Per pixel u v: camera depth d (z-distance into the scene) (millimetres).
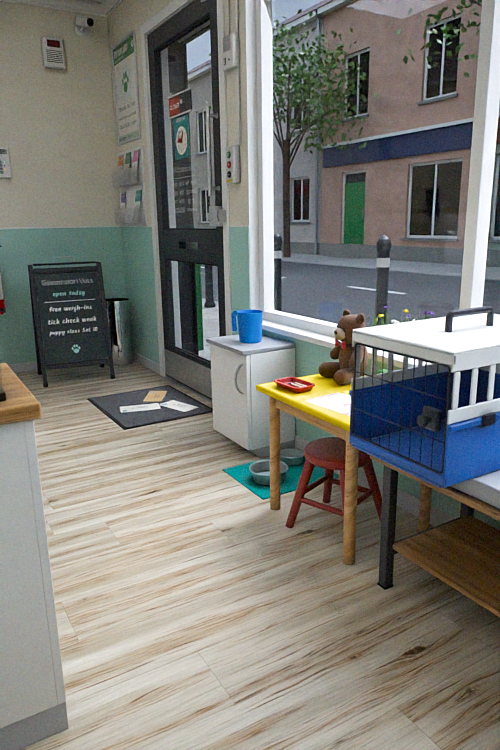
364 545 1924
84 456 2697
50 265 4182
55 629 1179
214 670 1400
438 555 1607
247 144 2729
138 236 4096
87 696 1330
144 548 1928
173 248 3631
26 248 4077
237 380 2588
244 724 1249
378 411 1584
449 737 1209
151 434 2961
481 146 1734
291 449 2633
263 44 2616
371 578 1747
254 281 2898
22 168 3963
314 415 1794
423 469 1337
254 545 1935
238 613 1602
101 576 1780
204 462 2607
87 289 3936
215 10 2806
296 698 1314
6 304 4089
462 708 1280
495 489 1301
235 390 2618
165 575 1779
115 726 1249
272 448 2106
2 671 1141
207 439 2880
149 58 3530
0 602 1110
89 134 4132
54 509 2202
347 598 1657
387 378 1574
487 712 1269
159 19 3304
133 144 3943
